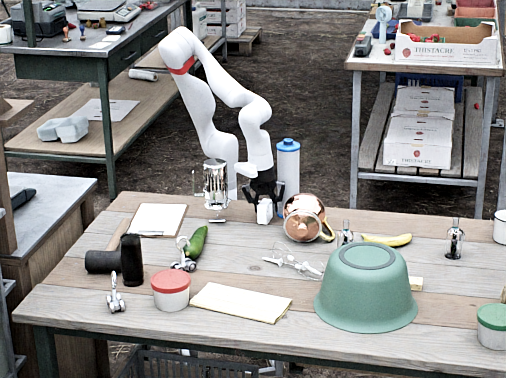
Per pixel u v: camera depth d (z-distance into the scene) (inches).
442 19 194.37
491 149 214.68
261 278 96.32
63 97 258.86
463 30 172.44
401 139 177.61
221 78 102.11
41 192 113.74
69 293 94.18
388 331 86.18
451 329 86.47
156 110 213.50
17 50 179.72
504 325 81.56
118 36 185.95
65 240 112.15
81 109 214.47
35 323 90.60
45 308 91.49
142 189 196.74
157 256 101.40
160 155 215.18
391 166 176.60
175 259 100.66
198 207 113.30
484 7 191.56
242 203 114.16
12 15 186.01
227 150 113.92
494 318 82.80
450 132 180.61
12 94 262.40
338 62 286.93
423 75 210.79
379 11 174.36
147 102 219.23
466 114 204.17
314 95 255.92
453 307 90.15
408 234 103.06
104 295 93.66
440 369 81.81
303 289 94.00
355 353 83.24
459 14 192.09
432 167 174.96
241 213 111.42
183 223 109.13
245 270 98.01
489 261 98.82
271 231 106.66
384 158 176.51
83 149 190.63
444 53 161.95
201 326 87.82
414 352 83.03
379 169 175.60
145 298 92.94
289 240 104.41
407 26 174.35
